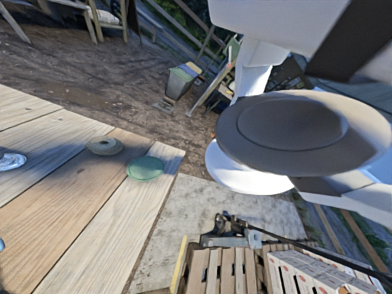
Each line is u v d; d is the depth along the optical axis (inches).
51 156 9.70
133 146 14.23
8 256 6.55
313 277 32.75
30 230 7.36
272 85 117.09
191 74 67.42
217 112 103.31
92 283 7.58
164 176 14.39
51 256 7.28
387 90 69.80
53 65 41.49
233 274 34.20
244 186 3.59
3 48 35.50
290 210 81.51
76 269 7.53
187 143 59.14
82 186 9.78
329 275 35.79
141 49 85.89
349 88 88.55
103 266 8.19
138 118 50.10
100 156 11.69
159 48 107.70
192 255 30.42
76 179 9.80
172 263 30.48
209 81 141.60
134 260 9.17
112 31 76.85
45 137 10.13
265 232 30.00
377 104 69.66
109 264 8.38
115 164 12.06
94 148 9.78
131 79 61.48
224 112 2.09
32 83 34.83
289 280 35.48
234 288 31.91
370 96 74.96
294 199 95.62
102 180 10.75
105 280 7.92
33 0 49.57
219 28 238.49
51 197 8.54
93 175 10.58
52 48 44.95
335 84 100.10
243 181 3.63
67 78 41.84
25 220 7.45
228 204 52.32
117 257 8.77
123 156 12.94
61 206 8.58
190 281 26.92
